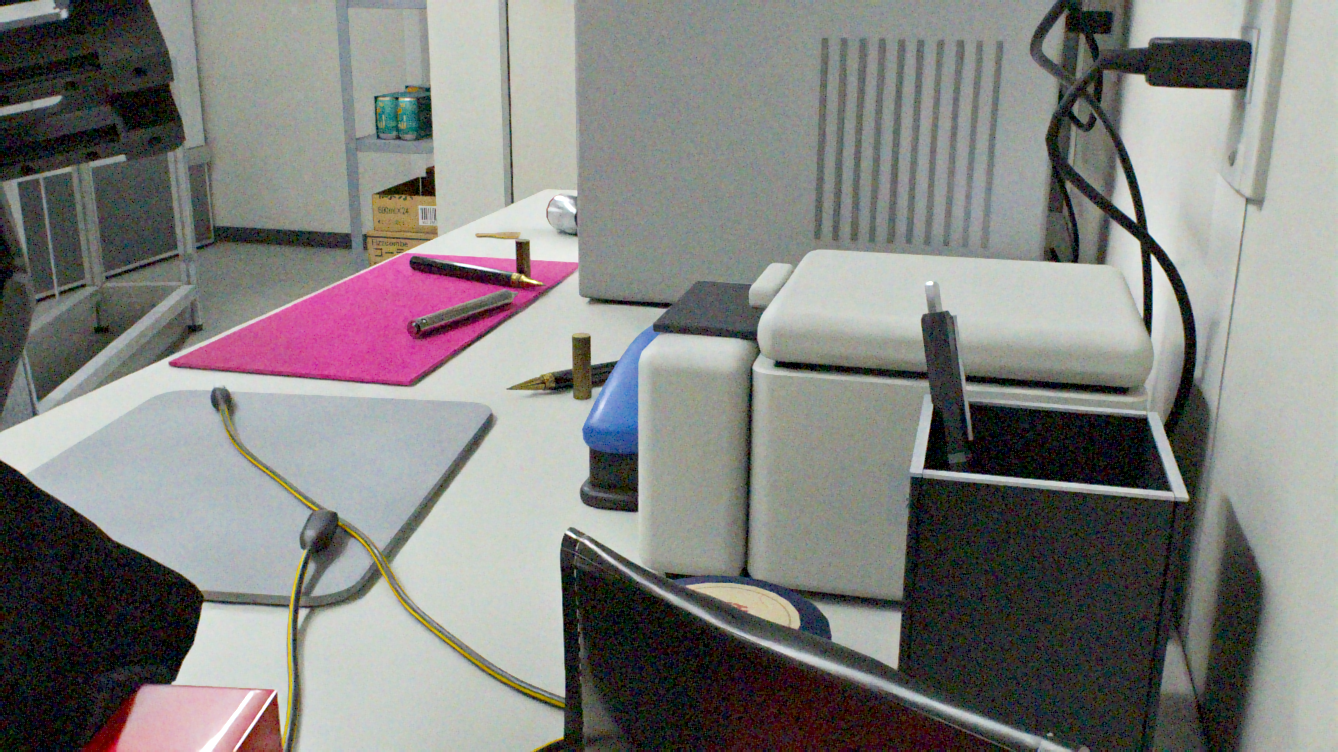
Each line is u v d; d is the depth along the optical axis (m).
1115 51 0.428
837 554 0.492
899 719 0.246
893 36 0.859
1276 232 0.380
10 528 0.244
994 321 0.460
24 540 0.247
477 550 0.548
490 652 0.464
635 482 0.590
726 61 0.891
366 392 0.758
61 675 0.254
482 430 0.689
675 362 0.487
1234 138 0.431
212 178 4.816
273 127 4.693
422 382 0.778
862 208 0.898
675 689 0.289
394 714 0.424
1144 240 0.460
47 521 0.253
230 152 4.766
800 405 0.478
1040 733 0.228
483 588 0.513
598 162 0.935
